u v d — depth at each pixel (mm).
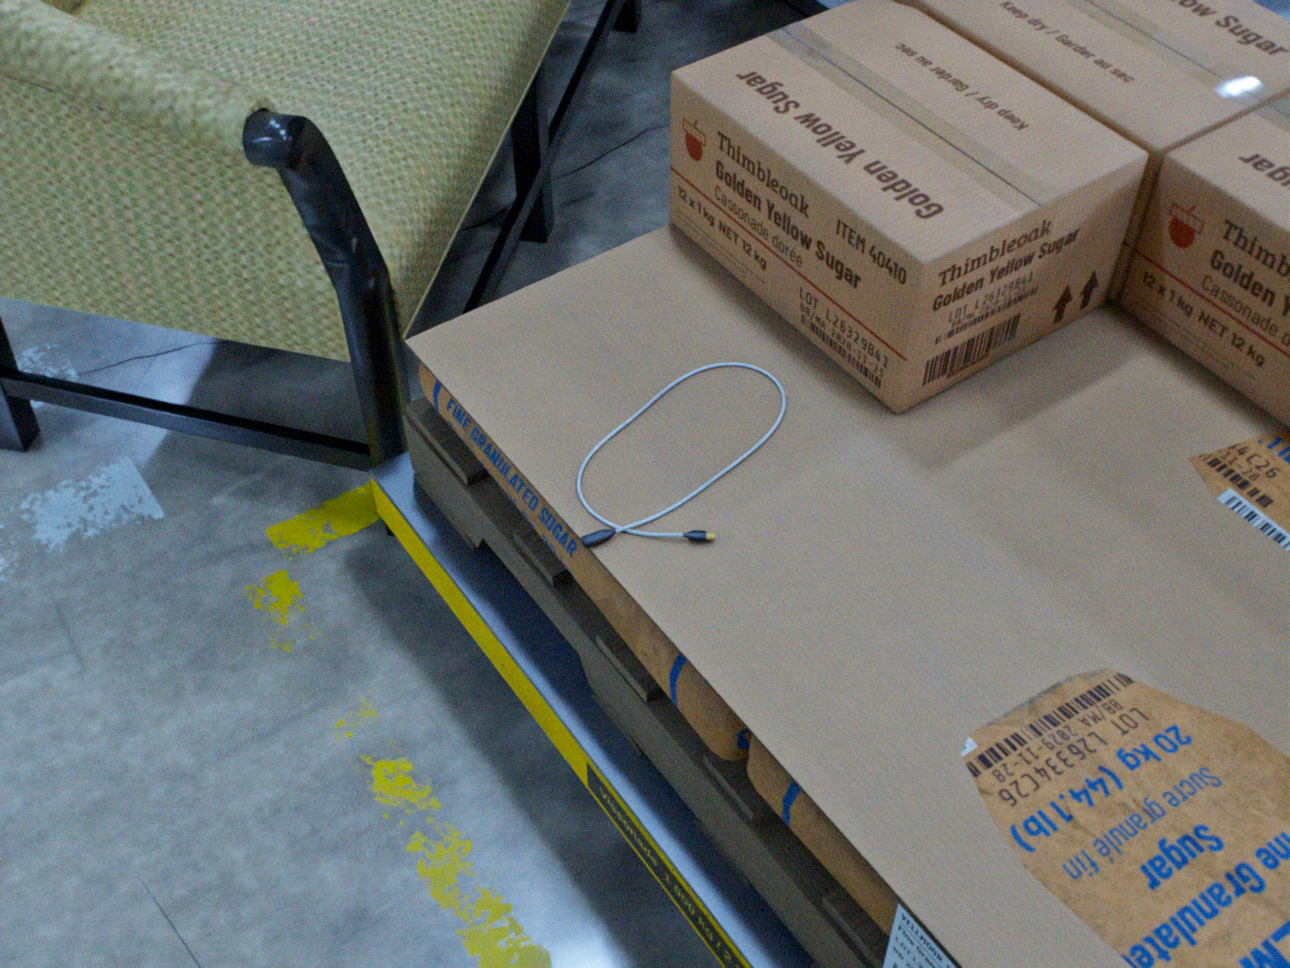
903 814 1205
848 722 1265
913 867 1174
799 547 1396
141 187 1663
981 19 1637
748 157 1525
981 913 1147
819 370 1556
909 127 1503
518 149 2287
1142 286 1571
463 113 1909
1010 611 1341
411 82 1884
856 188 1437
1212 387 1529
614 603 1405
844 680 1294
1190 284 1512
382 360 1746
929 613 1341
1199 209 1460
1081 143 1480
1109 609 1341
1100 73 1562
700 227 1672
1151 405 1513
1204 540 1393
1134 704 1271
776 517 1421
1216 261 1470
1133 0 1658
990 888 1161
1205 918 1139
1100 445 1477
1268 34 1607
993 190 1431
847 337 1519
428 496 1755
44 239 1753
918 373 1478
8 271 1814
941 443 1482
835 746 1250
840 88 1552
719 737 1320
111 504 2050
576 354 1579
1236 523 1406
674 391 1539
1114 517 1413
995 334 1516
